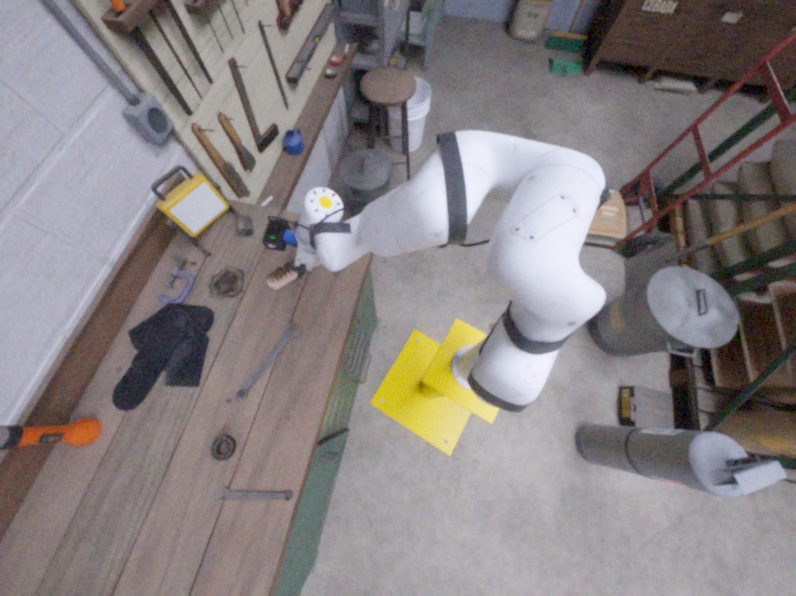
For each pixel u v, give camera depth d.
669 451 0.977
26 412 0.604
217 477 0.638
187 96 0.794
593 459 1.366
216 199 0.772
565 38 2.466
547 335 0.354
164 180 0.678
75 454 0.657
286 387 0.703
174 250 0.841
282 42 1.140
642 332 1.312
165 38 0.669
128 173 0.722
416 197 0.294
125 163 0.709
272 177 1.264
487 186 0.321
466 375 0.723
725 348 1.381
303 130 1.360
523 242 0.249
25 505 0.623
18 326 0.579
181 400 0.695
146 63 0.671
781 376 1.175
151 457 0.653
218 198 0.775
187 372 0.707
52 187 0.582
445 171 0.288
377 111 2.108
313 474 0.796
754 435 1.176
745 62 2.096
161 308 0.762
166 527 0.607
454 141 0.305
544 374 0.381
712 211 1.554
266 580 0.573
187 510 0.617
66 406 0.670
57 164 0.581
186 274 0.793
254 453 0.653
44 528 0.608
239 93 0.981
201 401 0.694
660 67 2.252
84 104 0.601
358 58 1.760
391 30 1.855
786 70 2.076
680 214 1.760
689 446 0.921
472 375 0.459
